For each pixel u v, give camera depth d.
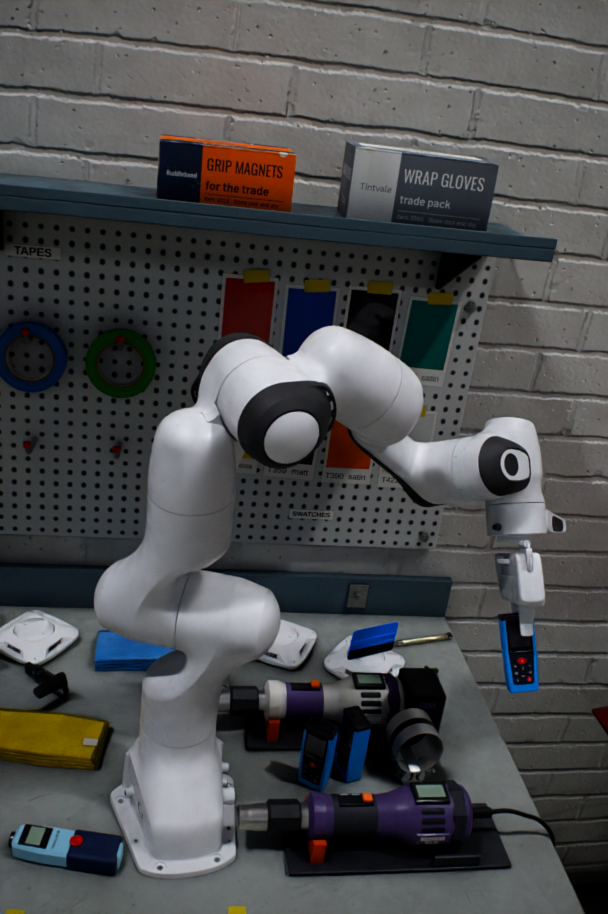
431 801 1.183
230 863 1.166
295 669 1.572
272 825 1.163
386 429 1.051
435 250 1.241
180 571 1.041
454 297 1.509
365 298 1.489
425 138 1.407
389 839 1.226
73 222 1.379
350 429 1.074
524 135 1.424
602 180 1.471
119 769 1.302
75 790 1.253
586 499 1.737
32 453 1.534
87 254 1.402
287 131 1.376
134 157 1.365
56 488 1.567
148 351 1.432
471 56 1.362
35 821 1.191
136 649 1.531
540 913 1.137
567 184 1.466
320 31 1.321
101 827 1.197
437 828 1.177
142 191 1.329
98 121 1.336
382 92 1.369
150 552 1.051
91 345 1.416
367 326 1.510
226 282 1.448
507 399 1.622
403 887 1.160
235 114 1.357
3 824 1.178
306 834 1.214
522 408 1.634
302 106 1.364
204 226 1.187
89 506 1.591
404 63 1.355
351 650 1.555
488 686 1.910
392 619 1.758
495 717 1.951
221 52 1.317
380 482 1.644
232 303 1.464
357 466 1.623
